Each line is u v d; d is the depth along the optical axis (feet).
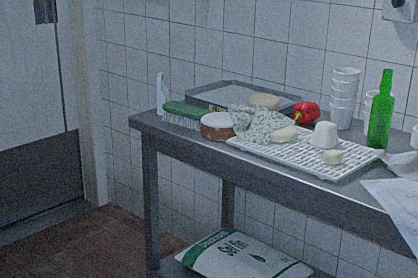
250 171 4.959
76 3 8.528
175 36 7.572
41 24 8.619
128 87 8.679
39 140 9.195
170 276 6.722
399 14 5.105
